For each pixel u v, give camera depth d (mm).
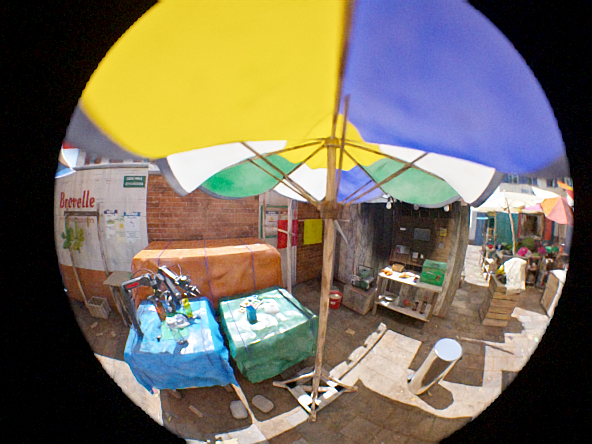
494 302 874
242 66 86
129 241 1076
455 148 181
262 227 2585
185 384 326
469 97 63
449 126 134
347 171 956
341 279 3297
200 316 858
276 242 2822
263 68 105
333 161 704
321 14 61
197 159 389
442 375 427
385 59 108
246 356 711
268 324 1029
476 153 138
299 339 1023
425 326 1350
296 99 214
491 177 246
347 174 1005
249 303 1269
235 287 1488
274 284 1837
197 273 1210
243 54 72
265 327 986
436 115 135
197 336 646
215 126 167
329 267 725
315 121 393
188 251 1321
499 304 780
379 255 2605
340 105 315
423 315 1466
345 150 785
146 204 1299
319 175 1095
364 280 2244
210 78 77
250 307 1116
